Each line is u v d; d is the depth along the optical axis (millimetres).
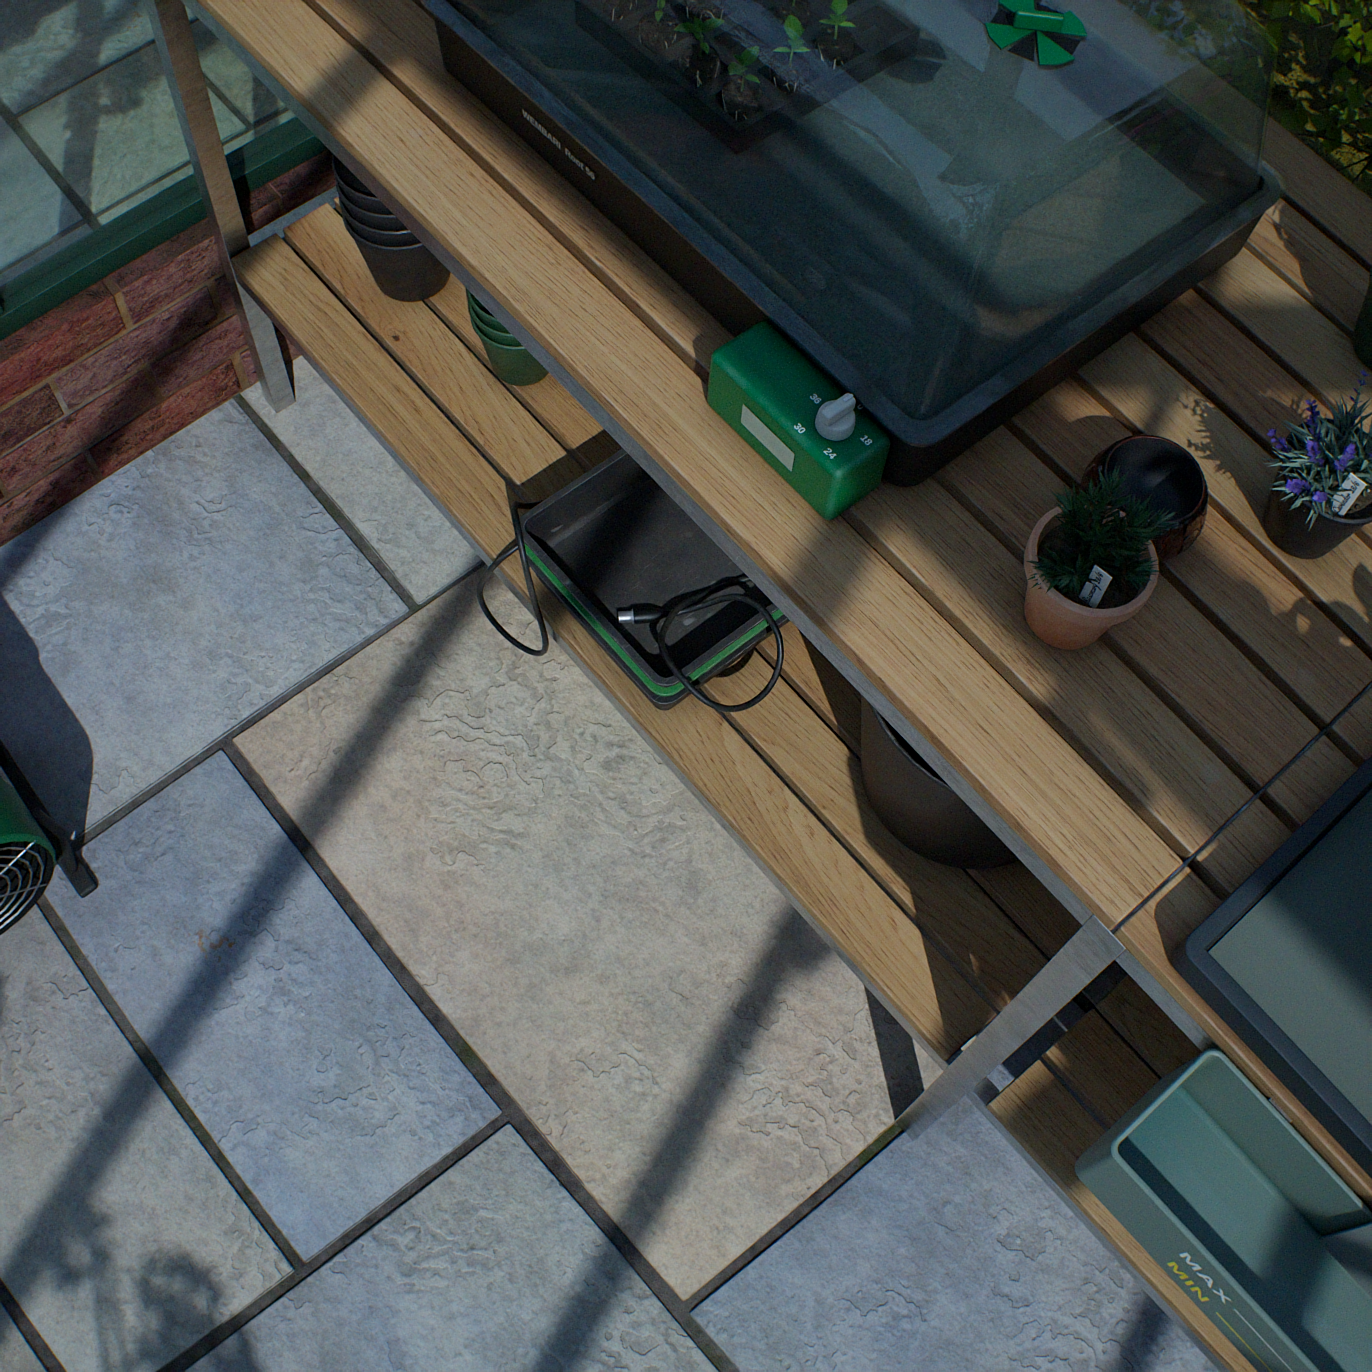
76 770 1811
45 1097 1642
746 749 1521
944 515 1082
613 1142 1662
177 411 1985
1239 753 1015
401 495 1997
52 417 1827
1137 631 1050
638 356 1127
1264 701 1032
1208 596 1065
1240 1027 915
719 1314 1587
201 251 1796
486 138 1214
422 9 1299
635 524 1573
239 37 1268
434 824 1808
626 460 1554
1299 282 1197
